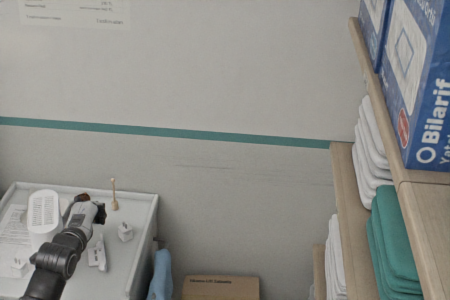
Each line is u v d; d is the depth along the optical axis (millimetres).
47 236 1285
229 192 1670
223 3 1358
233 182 1649
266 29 1385
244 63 1441
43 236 1281
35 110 1575
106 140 1609
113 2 1379
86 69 1490
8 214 1604
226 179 1645
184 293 1743
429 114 728
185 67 1462
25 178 1715
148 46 1438
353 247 1161
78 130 1599
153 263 1724
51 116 1582
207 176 1645
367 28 1163
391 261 975
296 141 1553
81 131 1600
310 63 1423
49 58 1481
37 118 1590
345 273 1113
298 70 1437
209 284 1778
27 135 1625
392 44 928
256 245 1775
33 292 1065
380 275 1059
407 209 708
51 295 1074
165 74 1478
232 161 1609
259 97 1490
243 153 1590
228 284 1781
